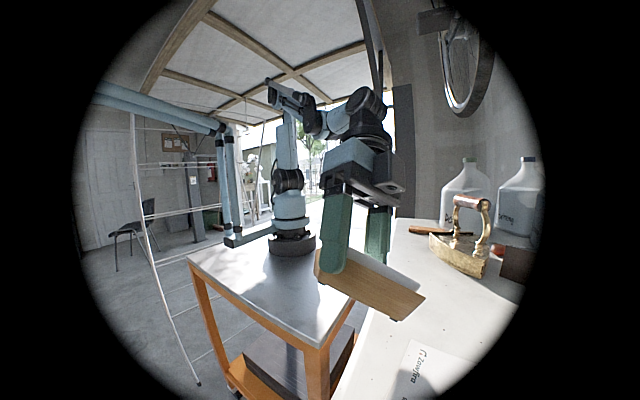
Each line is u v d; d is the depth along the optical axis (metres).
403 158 0.907
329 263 0.148
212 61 1.320
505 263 0.258
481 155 1.073
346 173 0.158
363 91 0.215
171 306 1.132
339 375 0.521
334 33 1.126
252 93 1.972
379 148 0.180
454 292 0.258
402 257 0.410
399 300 0.156
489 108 0.878
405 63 1.416
